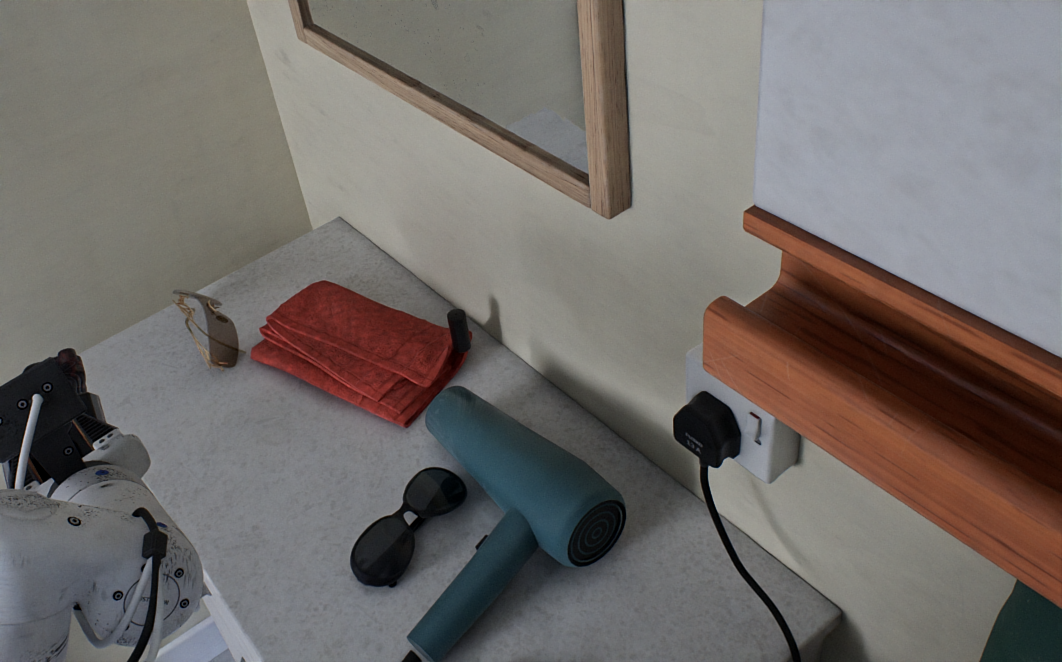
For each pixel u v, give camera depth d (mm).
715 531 908
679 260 787
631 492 955
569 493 862
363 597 912
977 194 158
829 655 885
